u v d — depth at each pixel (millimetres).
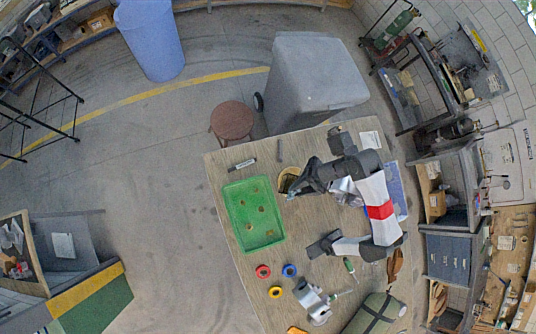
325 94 837
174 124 1521
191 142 1523
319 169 518
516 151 768
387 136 1987
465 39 1023
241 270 681
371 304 644
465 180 1145
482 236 1004
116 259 1121
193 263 1320
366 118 963
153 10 821
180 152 1487
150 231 1297
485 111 1101
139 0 692
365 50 2269
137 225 1280
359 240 486
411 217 1851
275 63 1011
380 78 2194
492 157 1098
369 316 599
